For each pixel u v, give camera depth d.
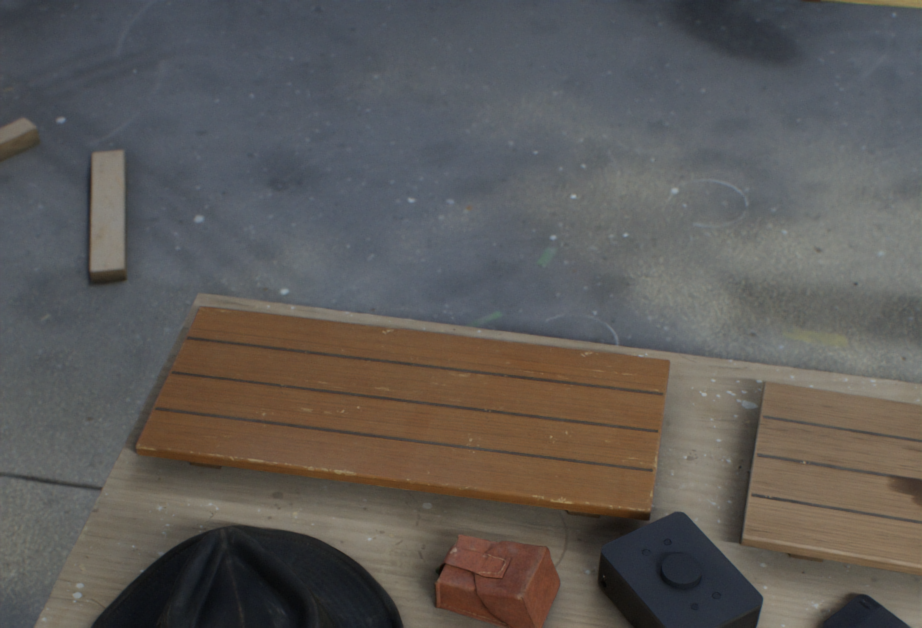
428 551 1.535
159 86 3.465
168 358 1.738
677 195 3.160
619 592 1.453
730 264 3.003
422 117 3.367
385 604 1.479
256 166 3.247
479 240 3.064
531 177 3.209
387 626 1.461
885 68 3.480
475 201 3.154
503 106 3.393
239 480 1.605
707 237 3.062
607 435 1.591
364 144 3.298
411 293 2.953
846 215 3.106
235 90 3.450
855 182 3.183
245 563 1.368
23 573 2.480
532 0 3.706
